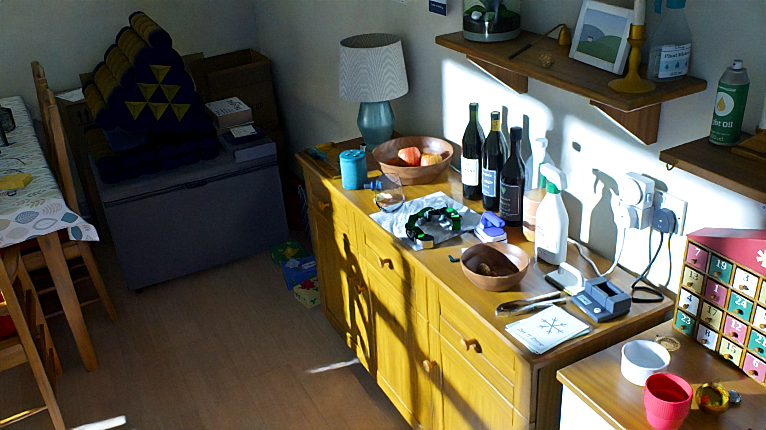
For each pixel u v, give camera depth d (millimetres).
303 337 2861
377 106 2426
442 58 2266
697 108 1418
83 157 3462
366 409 2466
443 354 1877
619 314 1548
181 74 2958
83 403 2594
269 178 3270
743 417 1266
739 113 1250
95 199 3579
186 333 2940
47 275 3197
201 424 2455
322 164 2435
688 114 1443
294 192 3765
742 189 1141
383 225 2008
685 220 1528
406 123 2632
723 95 1245
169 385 2651
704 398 1254
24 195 2425
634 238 1688
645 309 1573
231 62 3946
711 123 1398
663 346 1453
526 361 1452
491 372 1652
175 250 3200
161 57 2888
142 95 2916
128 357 2821
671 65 1358
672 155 1257
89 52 3674
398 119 2685
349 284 2343
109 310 3017
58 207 2374
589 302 1583
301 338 2856
